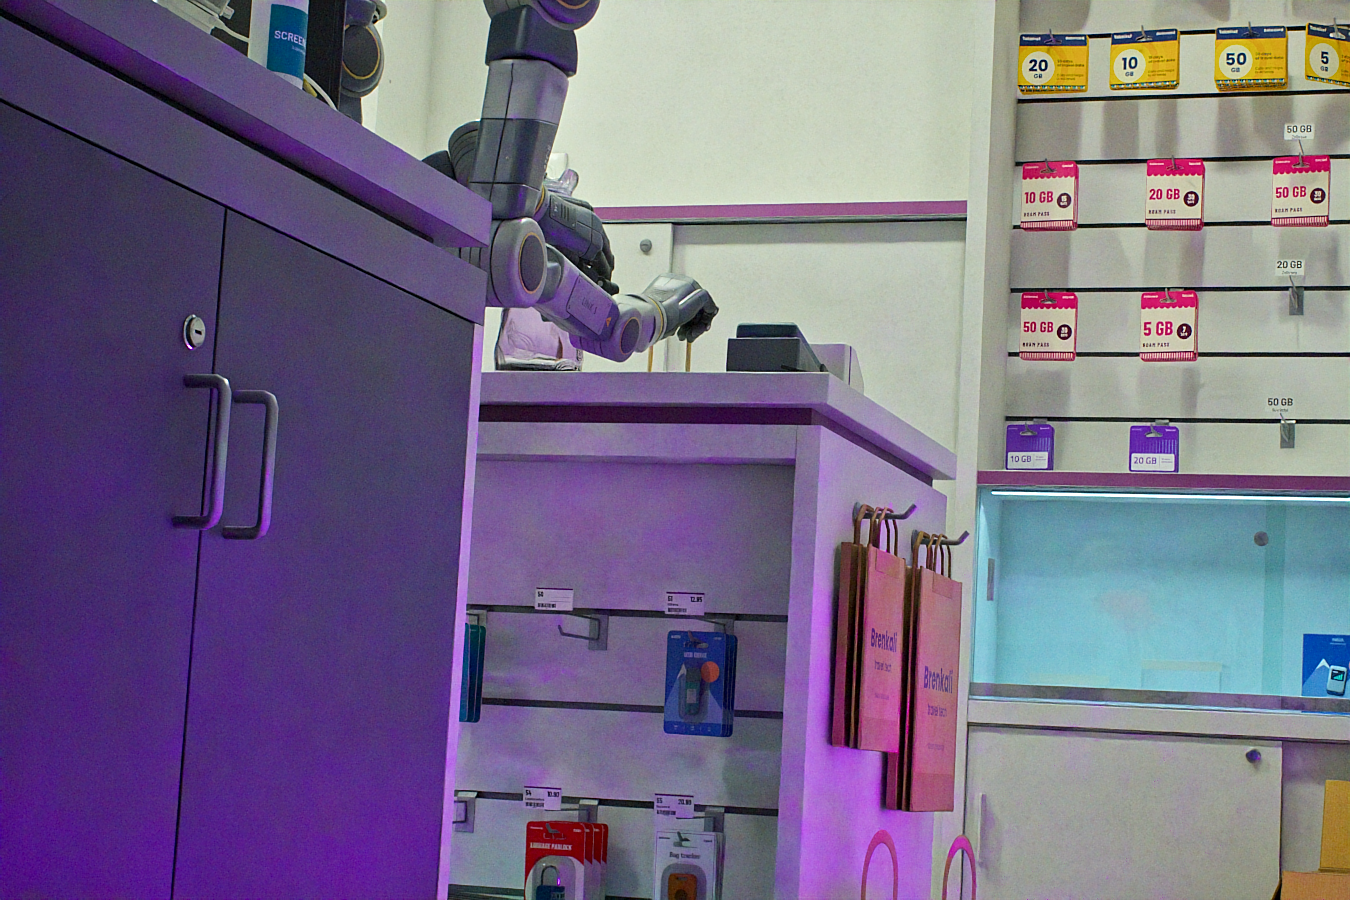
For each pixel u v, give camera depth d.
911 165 4.505
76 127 1.615
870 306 4.289
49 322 1.589
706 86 4.649
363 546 2.029
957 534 4.160
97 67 1.708
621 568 3.047
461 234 2.222
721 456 2.793
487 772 3.065
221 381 1.742
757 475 3.010
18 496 1.558
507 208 2.460
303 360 1.924
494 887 3.055
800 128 4.580
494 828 3.053
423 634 2.144
